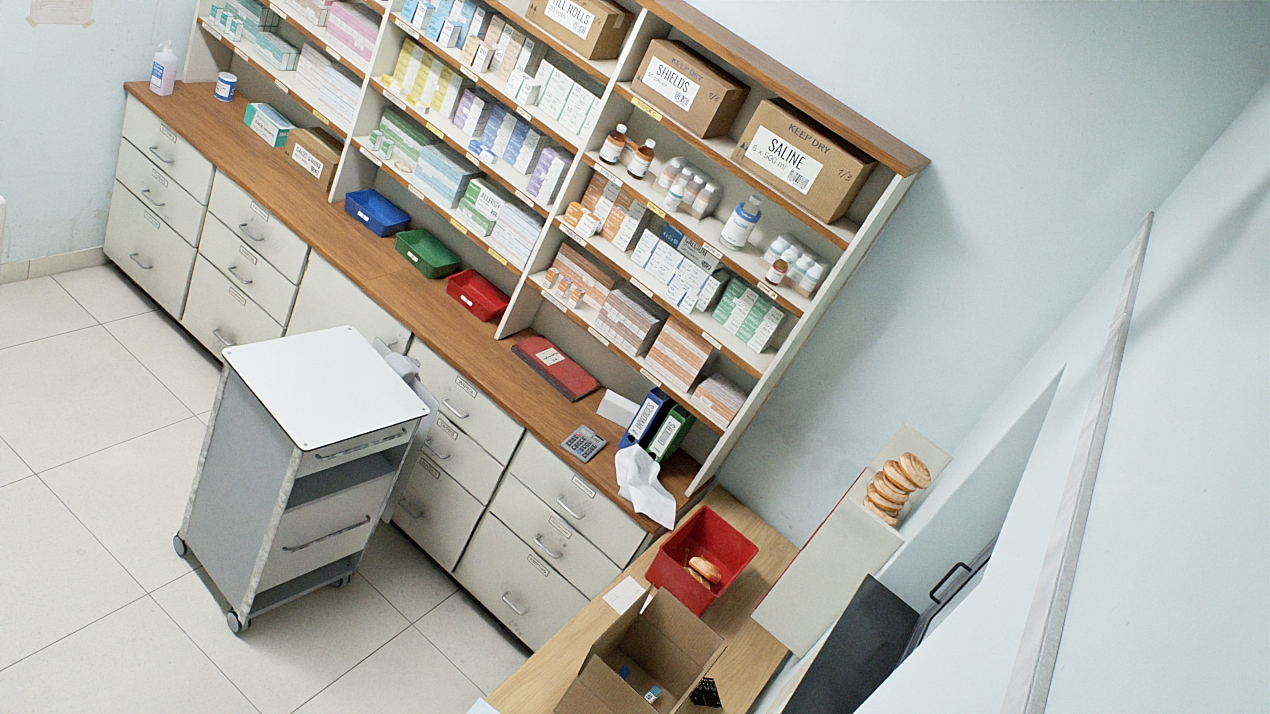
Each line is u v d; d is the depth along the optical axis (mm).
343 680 2983
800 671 2163
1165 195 2323
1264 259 909
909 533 2165
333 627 3117
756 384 3015
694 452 3210
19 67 3182
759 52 2677
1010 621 803
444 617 3345
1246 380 687
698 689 2424
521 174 3129
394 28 3157
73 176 3620
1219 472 601
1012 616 809
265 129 3611
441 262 3482
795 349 2845
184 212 3564
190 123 3484
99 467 3204
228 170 3353
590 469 2922
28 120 3328
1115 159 2356
